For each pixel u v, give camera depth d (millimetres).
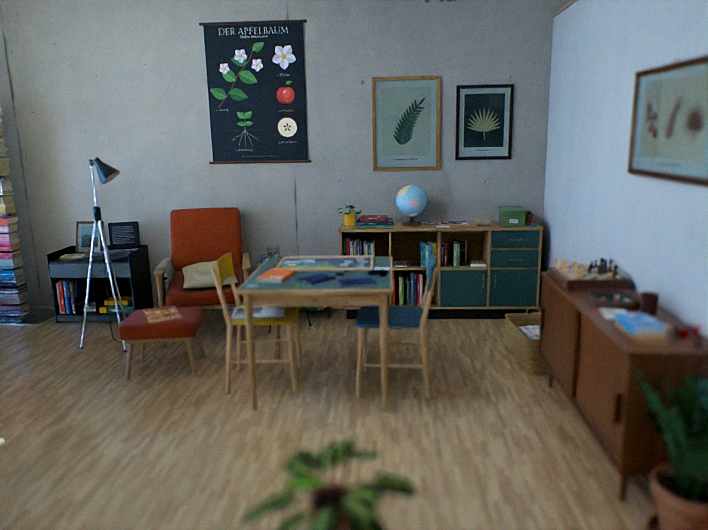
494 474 2659
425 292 3629
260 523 2355
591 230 3749
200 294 4292
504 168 4863
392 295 4842
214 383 3693
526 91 4720
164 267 4328
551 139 4661
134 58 4837
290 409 3325
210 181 5026
